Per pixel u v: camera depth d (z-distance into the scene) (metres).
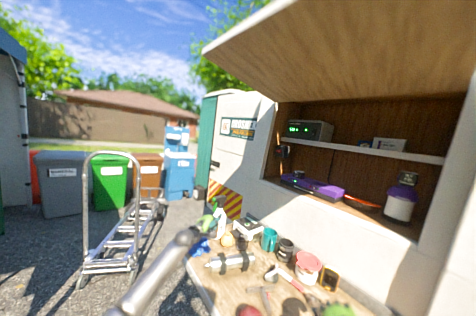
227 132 1.695
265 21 0.431
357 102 0.983
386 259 0.604
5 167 2.186
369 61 0.476
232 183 1.644
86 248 1.402
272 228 0.927
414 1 0.300
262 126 1.114
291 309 0.593
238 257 0.720
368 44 0.419
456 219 0.492
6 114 2.108
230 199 1.667
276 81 0.746
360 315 0.607
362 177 0.968
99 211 2.549
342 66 0.528
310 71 0.601
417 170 0.800
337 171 1.071
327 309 0.408
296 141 1.083
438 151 0.750
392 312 0.583
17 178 2.271
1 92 2.052
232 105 1.635
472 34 0.331
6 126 2.127
